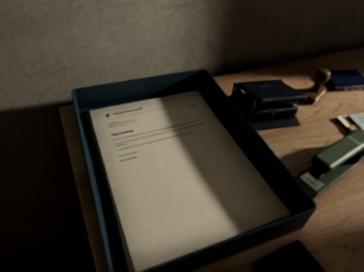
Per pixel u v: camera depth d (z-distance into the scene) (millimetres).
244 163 444
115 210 374
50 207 732
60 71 505
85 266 973
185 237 349
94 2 453
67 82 524
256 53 670
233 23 588
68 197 735
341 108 581
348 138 440
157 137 473
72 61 502
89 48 499
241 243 330
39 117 548
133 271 319
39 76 495
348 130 533
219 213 376
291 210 396
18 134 554
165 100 543
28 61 471
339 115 564
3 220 693
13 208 680
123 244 341
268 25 629
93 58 514
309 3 635
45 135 581
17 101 509
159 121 501
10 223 710
